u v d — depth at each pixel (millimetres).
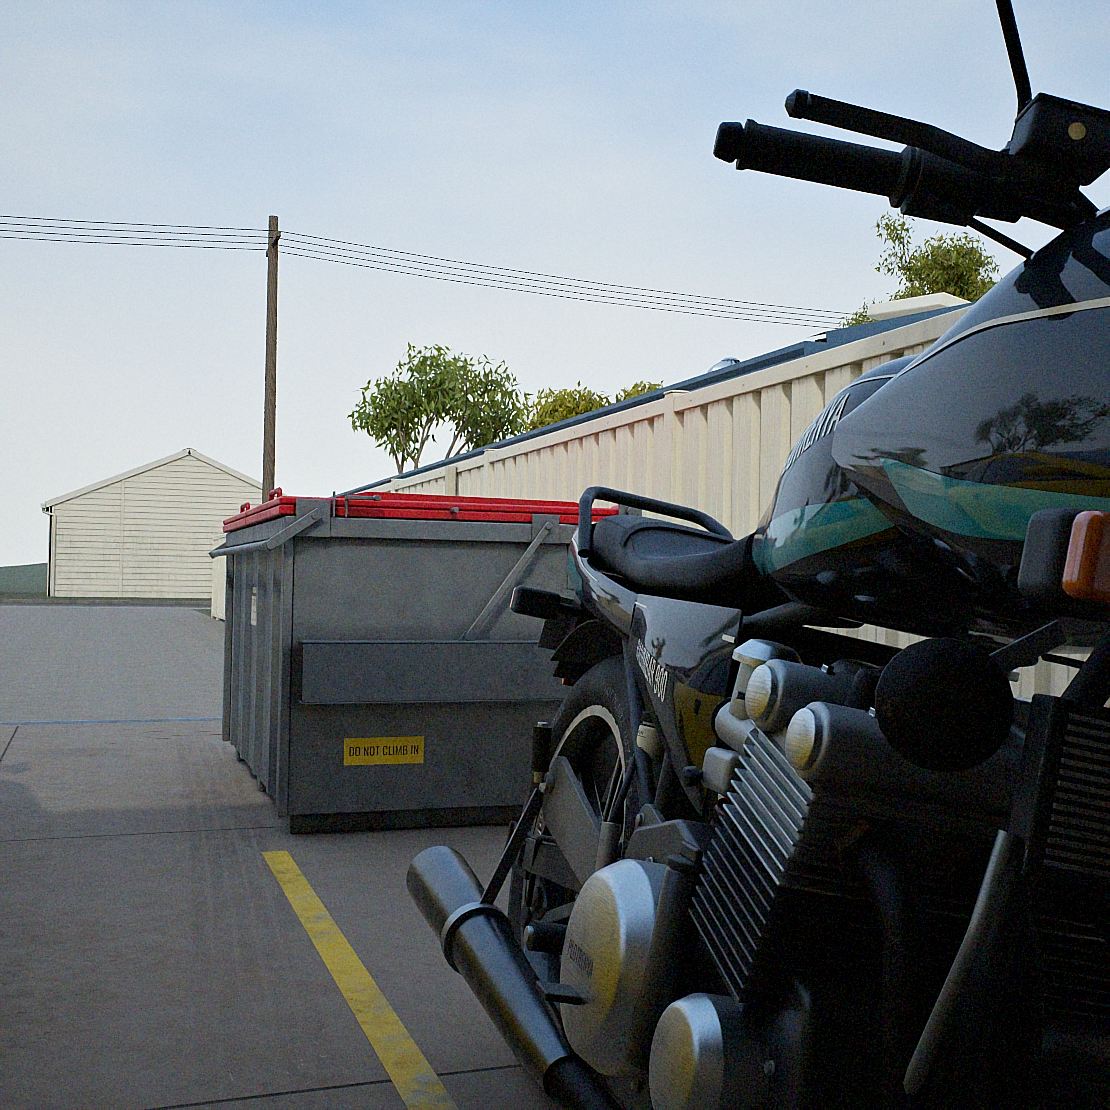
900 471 948
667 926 1161
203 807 4254
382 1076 1996
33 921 2852
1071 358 779
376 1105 1888
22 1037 2148
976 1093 1024
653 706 1521
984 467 836
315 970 2521
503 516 3969
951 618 1140
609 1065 1221
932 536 920
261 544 3786
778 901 1025
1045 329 806
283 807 3741
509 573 3989
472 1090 1947
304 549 3781
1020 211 937
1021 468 801
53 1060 2049
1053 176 904
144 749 5630
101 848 3606
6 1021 2223
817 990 1009
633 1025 1165
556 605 2192
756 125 934
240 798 4434
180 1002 2326
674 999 1155
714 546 1878
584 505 2061
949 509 875
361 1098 1912
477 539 3925
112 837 3757
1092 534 618
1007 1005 940
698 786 1382
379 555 3854
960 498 860
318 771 3788
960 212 919
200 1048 2104
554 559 4039
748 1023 1050
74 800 4355
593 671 2064
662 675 1497
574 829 1710
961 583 1060
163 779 4820
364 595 3838
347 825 3894
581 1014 1241
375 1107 1881
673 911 1161
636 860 1297
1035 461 790
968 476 853
